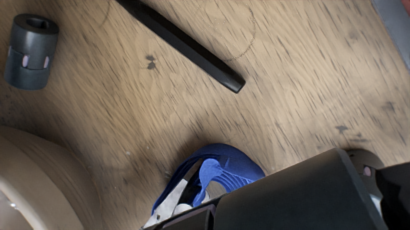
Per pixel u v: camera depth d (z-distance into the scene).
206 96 0.320
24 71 0.339
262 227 0.055
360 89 0.270
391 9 0.185
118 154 0.384
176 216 0.075
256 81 0.298
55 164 0.329
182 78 0.323
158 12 0.300
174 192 0.285
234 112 0.316
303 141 0.301
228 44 0.296
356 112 0.277
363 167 0.263
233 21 0.288
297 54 0.279
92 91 0.367
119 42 0.335
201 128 0.334
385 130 0.274
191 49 0.292
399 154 0.276
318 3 0.261
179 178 0.351
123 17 0.324
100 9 0.330
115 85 0.354
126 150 0.378
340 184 0.053
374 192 0.230
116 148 0.382
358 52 0.262
